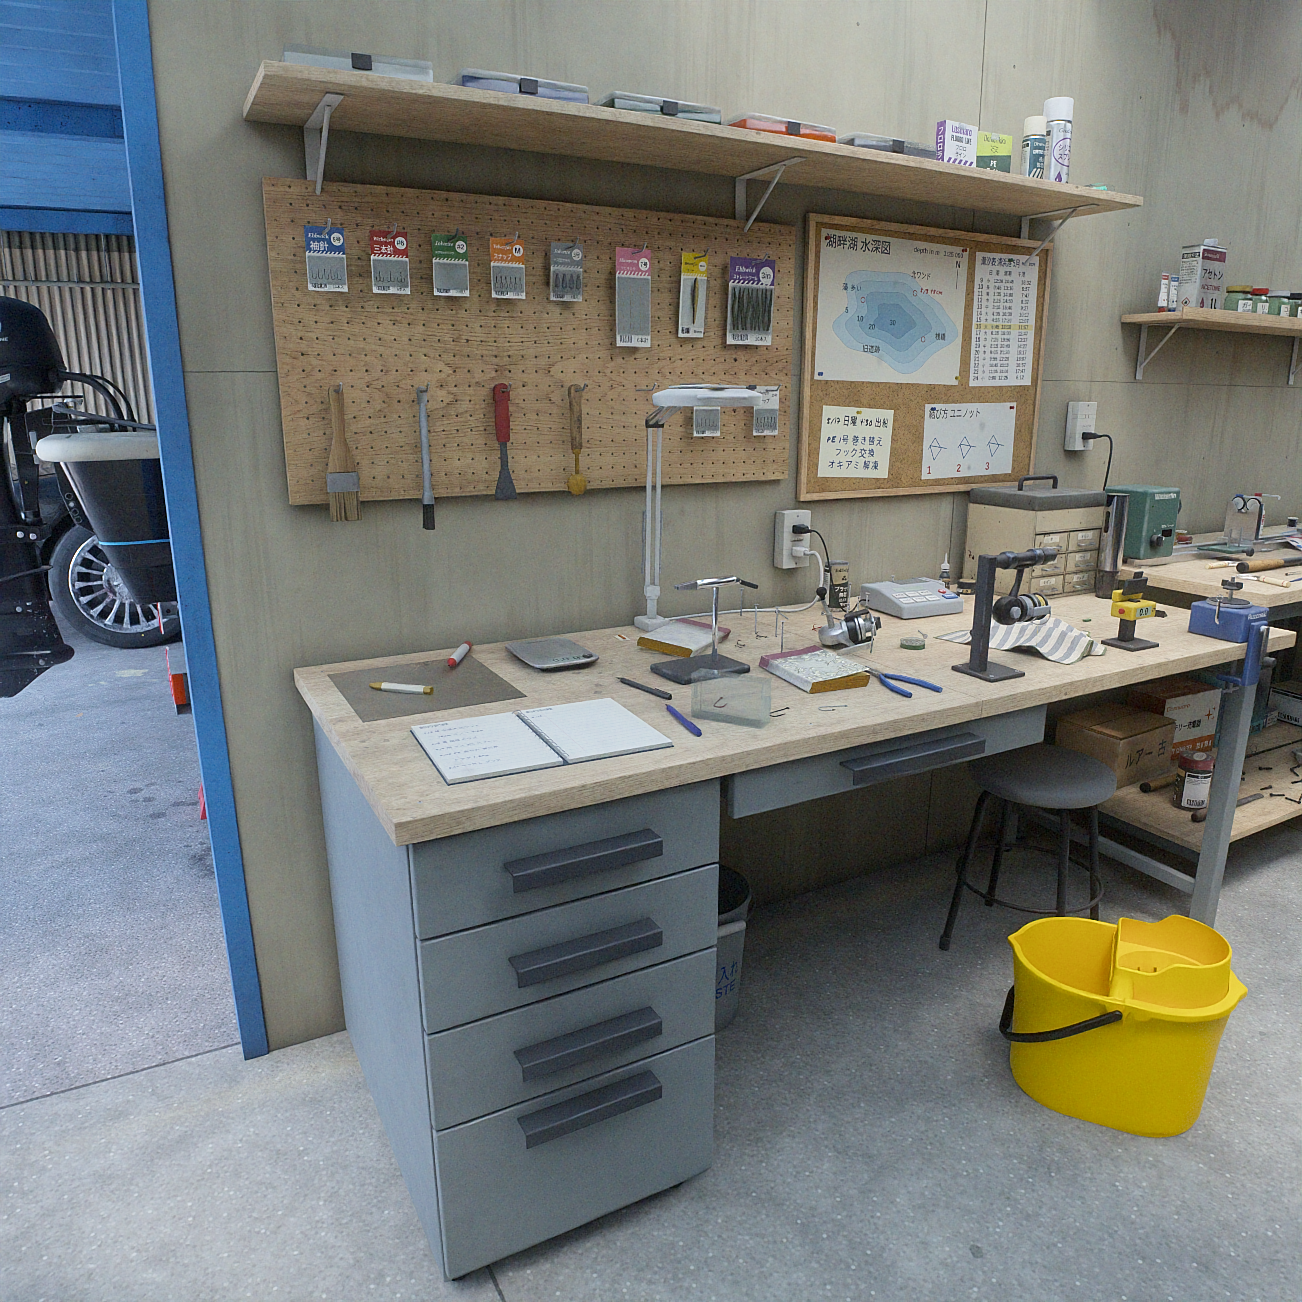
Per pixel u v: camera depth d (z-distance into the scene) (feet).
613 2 5.359
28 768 10.274
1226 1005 4.866
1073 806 6.164
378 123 4.727
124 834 8.728
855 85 6.242
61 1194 4.707
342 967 5.653
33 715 12.008
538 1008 3.982
